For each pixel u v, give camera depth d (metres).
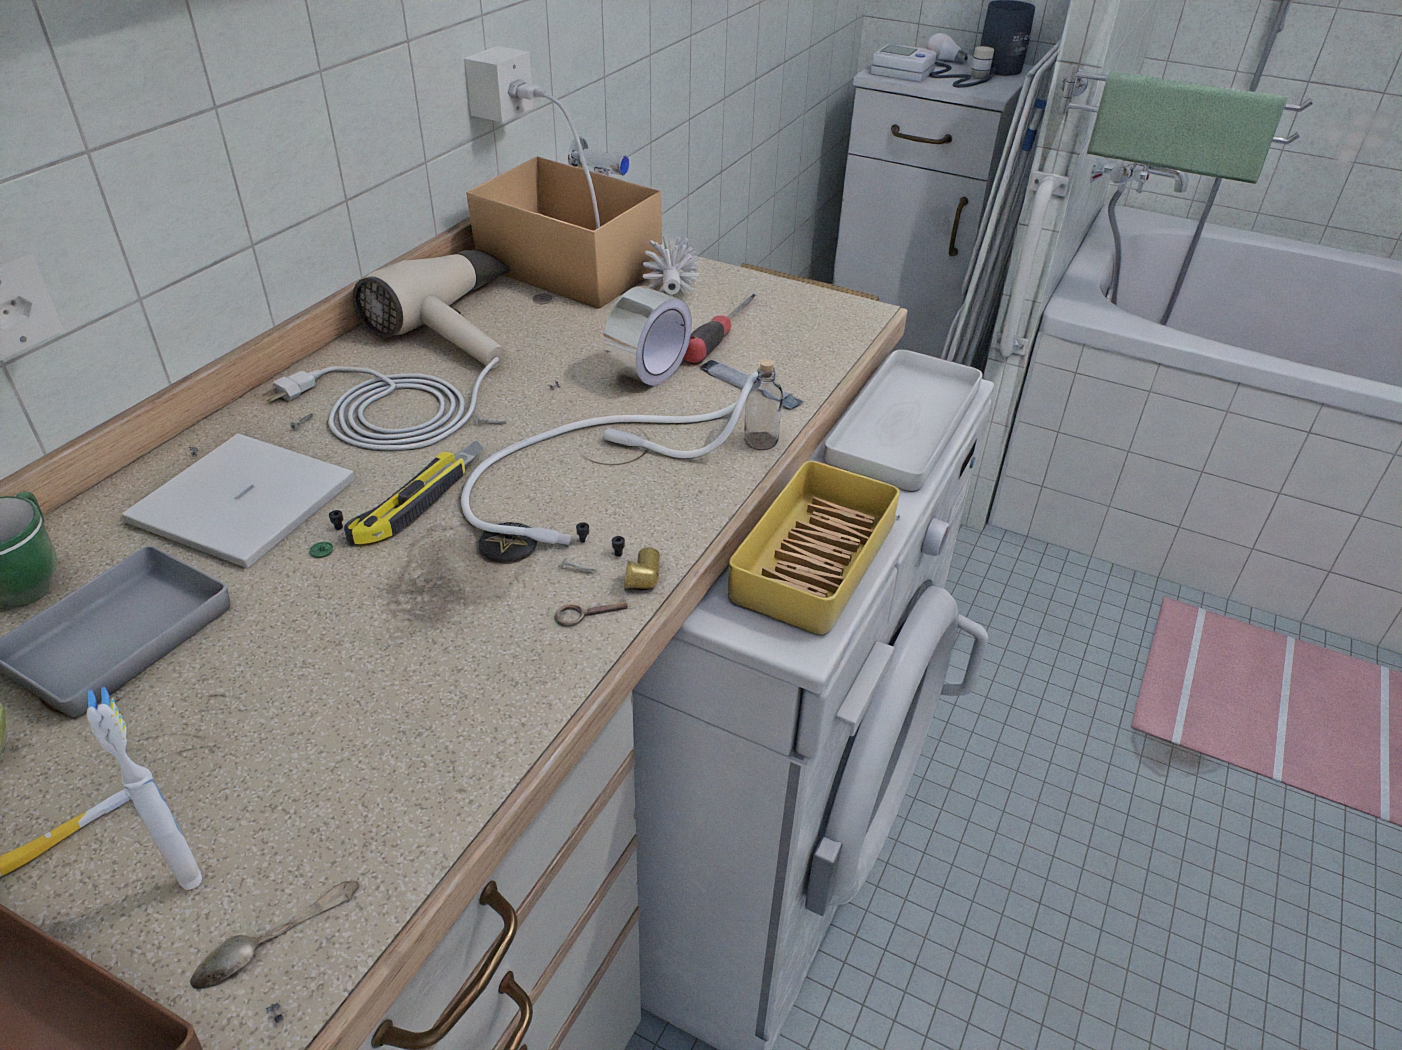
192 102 1.028
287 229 1.185
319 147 1.189
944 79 2.385
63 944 0.632
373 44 1.213
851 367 1.269
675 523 1.025
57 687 0.837
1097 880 1.736
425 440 1.125
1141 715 2.013
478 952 0.858
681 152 1.982
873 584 1.036
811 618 0.965
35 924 0.683
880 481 1.087
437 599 0.932
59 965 0.655
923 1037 1.526
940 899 1.701
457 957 0.824
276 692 0.843
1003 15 2.344
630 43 1.703
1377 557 2.073
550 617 0.918
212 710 0.827
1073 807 1.848
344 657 0.875
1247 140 1.688
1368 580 2.109
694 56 1.909
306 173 1.184
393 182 1.314
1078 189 2.026
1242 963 1.628
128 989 0.611
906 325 2.692
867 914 1.677
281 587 0.939
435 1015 0.821
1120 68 2.020
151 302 1.057
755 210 2.396
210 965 0.655
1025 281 1.991
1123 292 2.517
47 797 0.760
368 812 0.756
